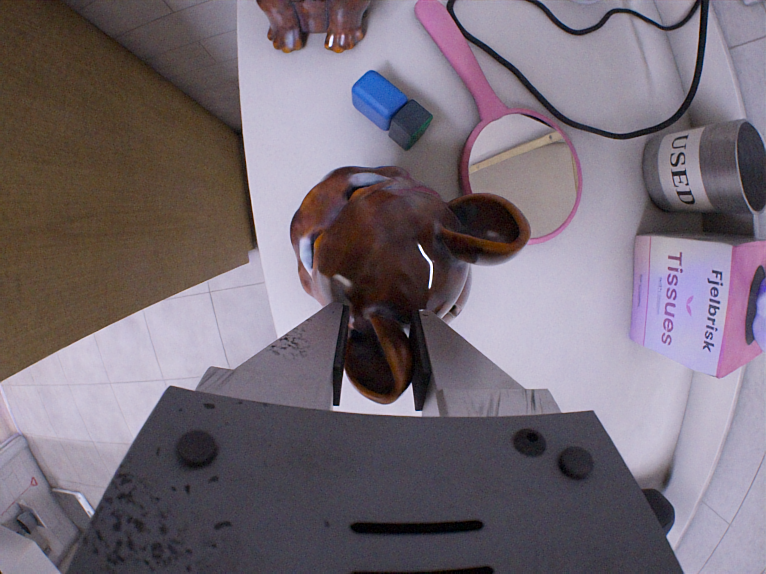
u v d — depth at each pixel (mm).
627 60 268
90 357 1050
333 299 116
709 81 235
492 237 105
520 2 249
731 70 200
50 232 246
